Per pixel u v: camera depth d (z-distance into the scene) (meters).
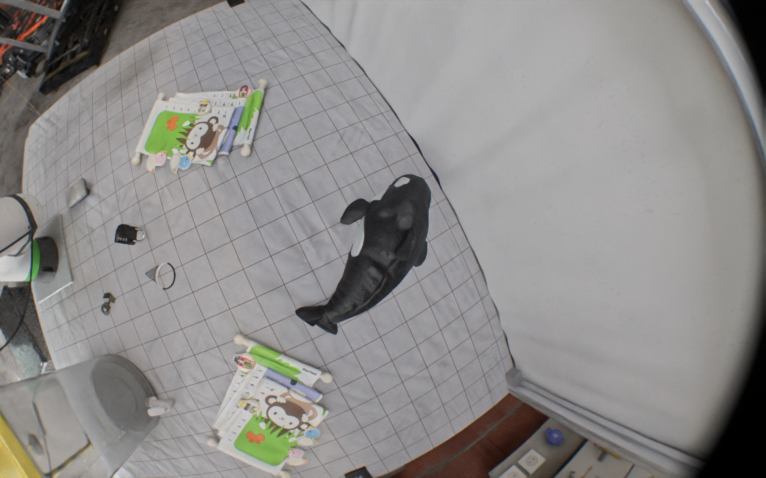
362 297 0.423
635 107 0.098
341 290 0.451
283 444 0.410
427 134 0.508
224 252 0.512
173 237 0.518
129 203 0.535
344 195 0.537
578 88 0.157
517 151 0.293
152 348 0.464
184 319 0.481
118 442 0.257
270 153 0.557
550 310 0.305
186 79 0.610
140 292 0.491
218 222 0.525
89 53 1.526
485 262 0.479
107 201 0.537
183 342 0.470
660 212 0.095
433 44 0.344
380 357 0.465
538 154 0.258
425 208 0.441
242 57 0.622
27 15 0.897
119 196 0.539
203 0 1.875
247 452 0.401
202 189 0.541
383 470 0.395
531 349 0.373
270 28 0.649
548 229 0.279
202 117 0.569
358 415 0.435
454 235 0.517
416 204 0.438
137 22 1.854
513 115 0.274
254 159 0.555
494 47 0.242
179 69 0.620
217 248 0.514
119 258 0.507
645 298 0.119
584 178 0.194
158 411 0.371
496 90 0.278
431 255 0.509
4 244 0.251
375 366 0.461
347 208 0.508
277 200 0.535
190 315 0.483
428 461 0.718
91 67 1.739
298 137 0.565
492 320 0.473
